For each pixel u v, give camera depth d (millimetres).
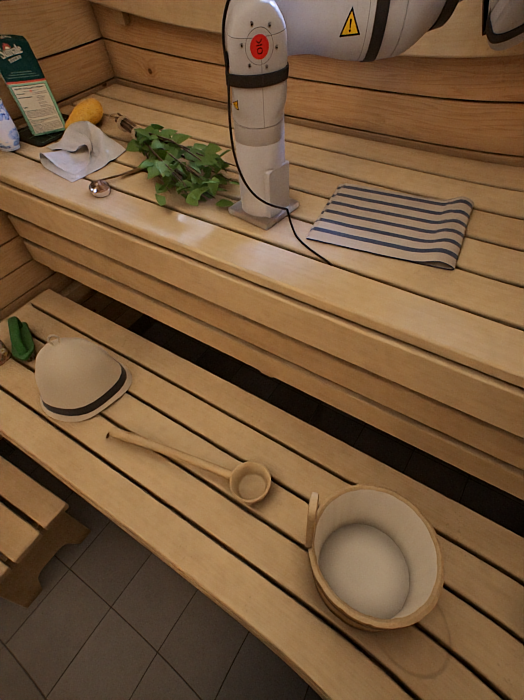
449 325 666
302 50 727
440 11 705
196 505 963
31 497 1285
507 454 774
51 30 1265
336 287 739
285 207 883
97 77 1399
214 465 970
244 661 1246
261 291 792
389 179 955
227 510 952
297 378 1004
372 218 856
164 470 1022
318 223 855
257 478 986
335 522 864
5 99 1221
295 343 914
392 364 722
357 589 826
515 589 832
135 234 917
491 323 663
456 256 759
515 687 760
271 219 860
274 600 835
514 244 782
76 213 1003
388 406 877
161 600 1355
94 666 1273
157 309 1174
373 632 795
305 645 788
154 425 1104
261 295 797
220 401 1139
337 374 901
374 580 834
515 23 713
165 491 989
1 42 1074
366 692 750
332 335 759
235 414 1110
